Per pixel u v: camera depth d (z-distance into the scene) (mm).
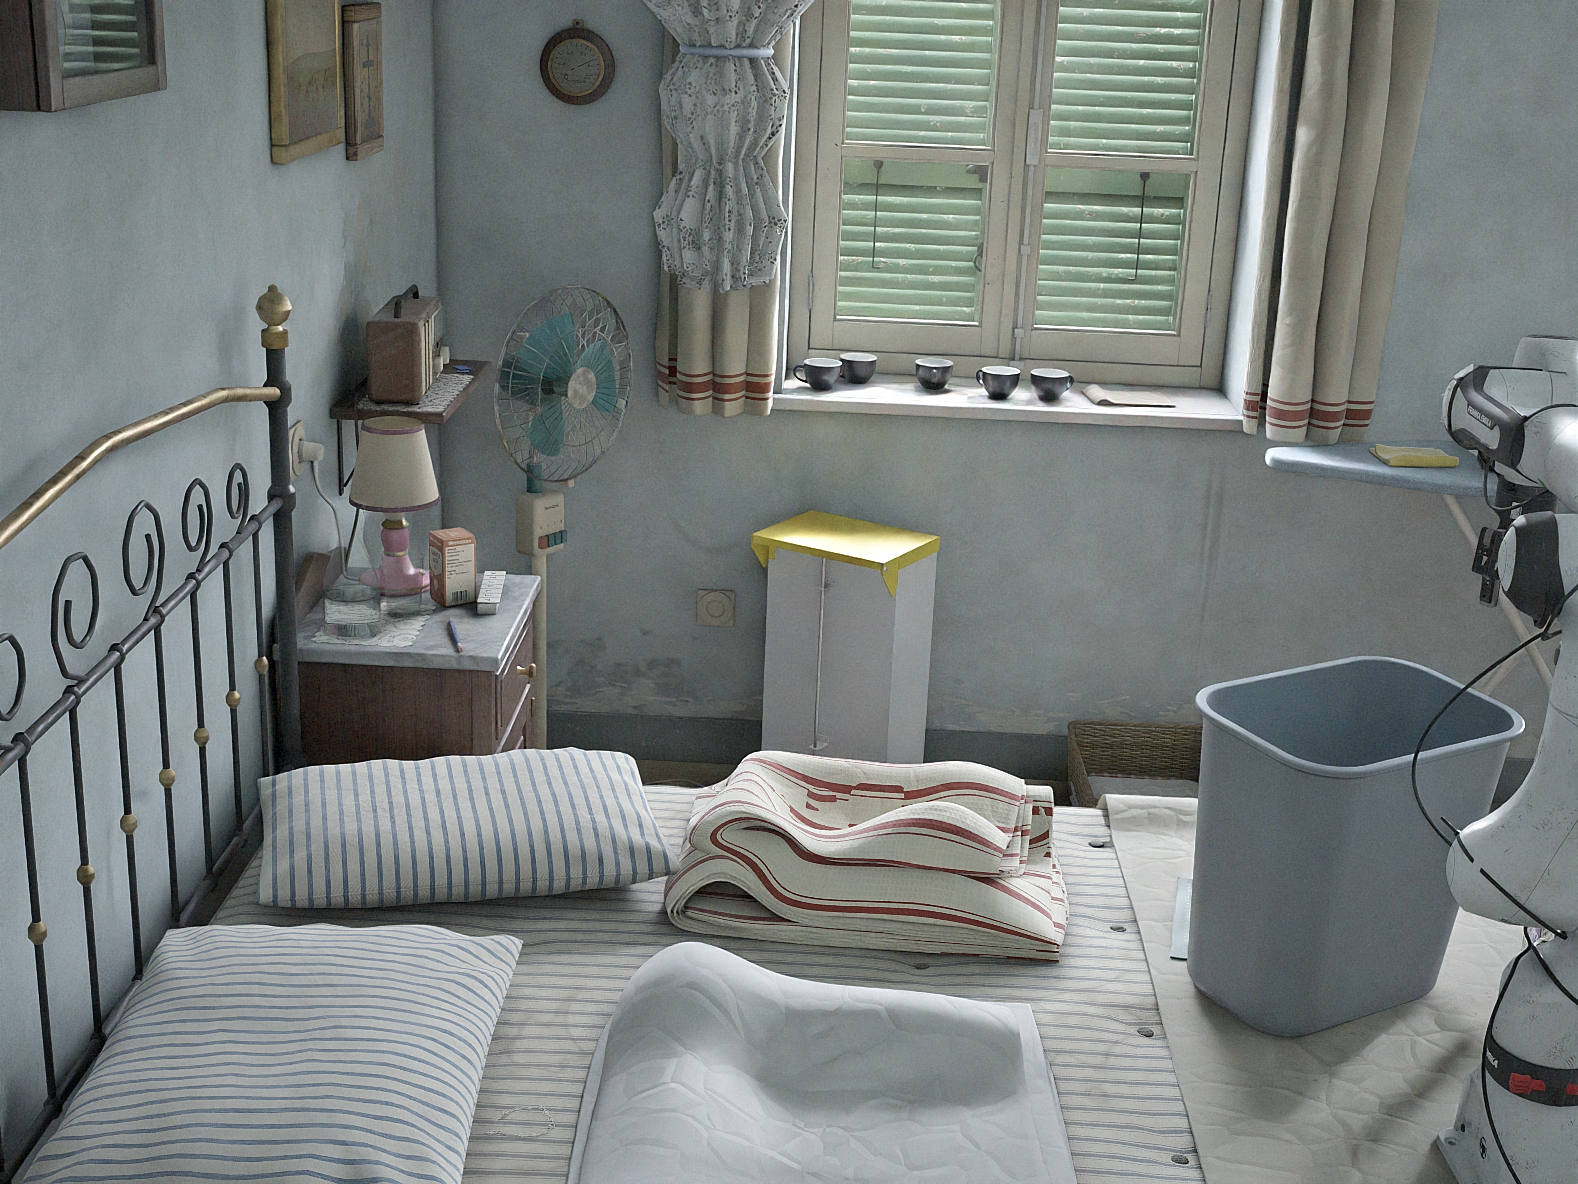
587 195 4187
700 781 4479
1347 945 2350
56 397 2214
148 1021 2130
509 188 4188
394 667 3089
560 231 4213
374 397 3405
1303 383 4078
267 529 3065
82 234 2266
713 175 2077
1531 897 2025
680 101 2057
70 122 2216
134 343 2450
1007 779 2847
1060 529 4382
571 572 4451
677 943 2555
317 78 3151
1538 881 2019
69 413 2254
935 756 4553
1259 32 4297
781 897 2580
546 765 2813
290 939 2290
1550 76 4048
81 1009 2380
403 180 3881
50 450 2204
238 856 2995
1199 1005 2454
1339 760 2570
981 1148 2116
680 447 4352
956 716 4529
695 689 4530
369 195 3612
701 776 4506
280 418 2905
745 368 4152
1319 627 4434
